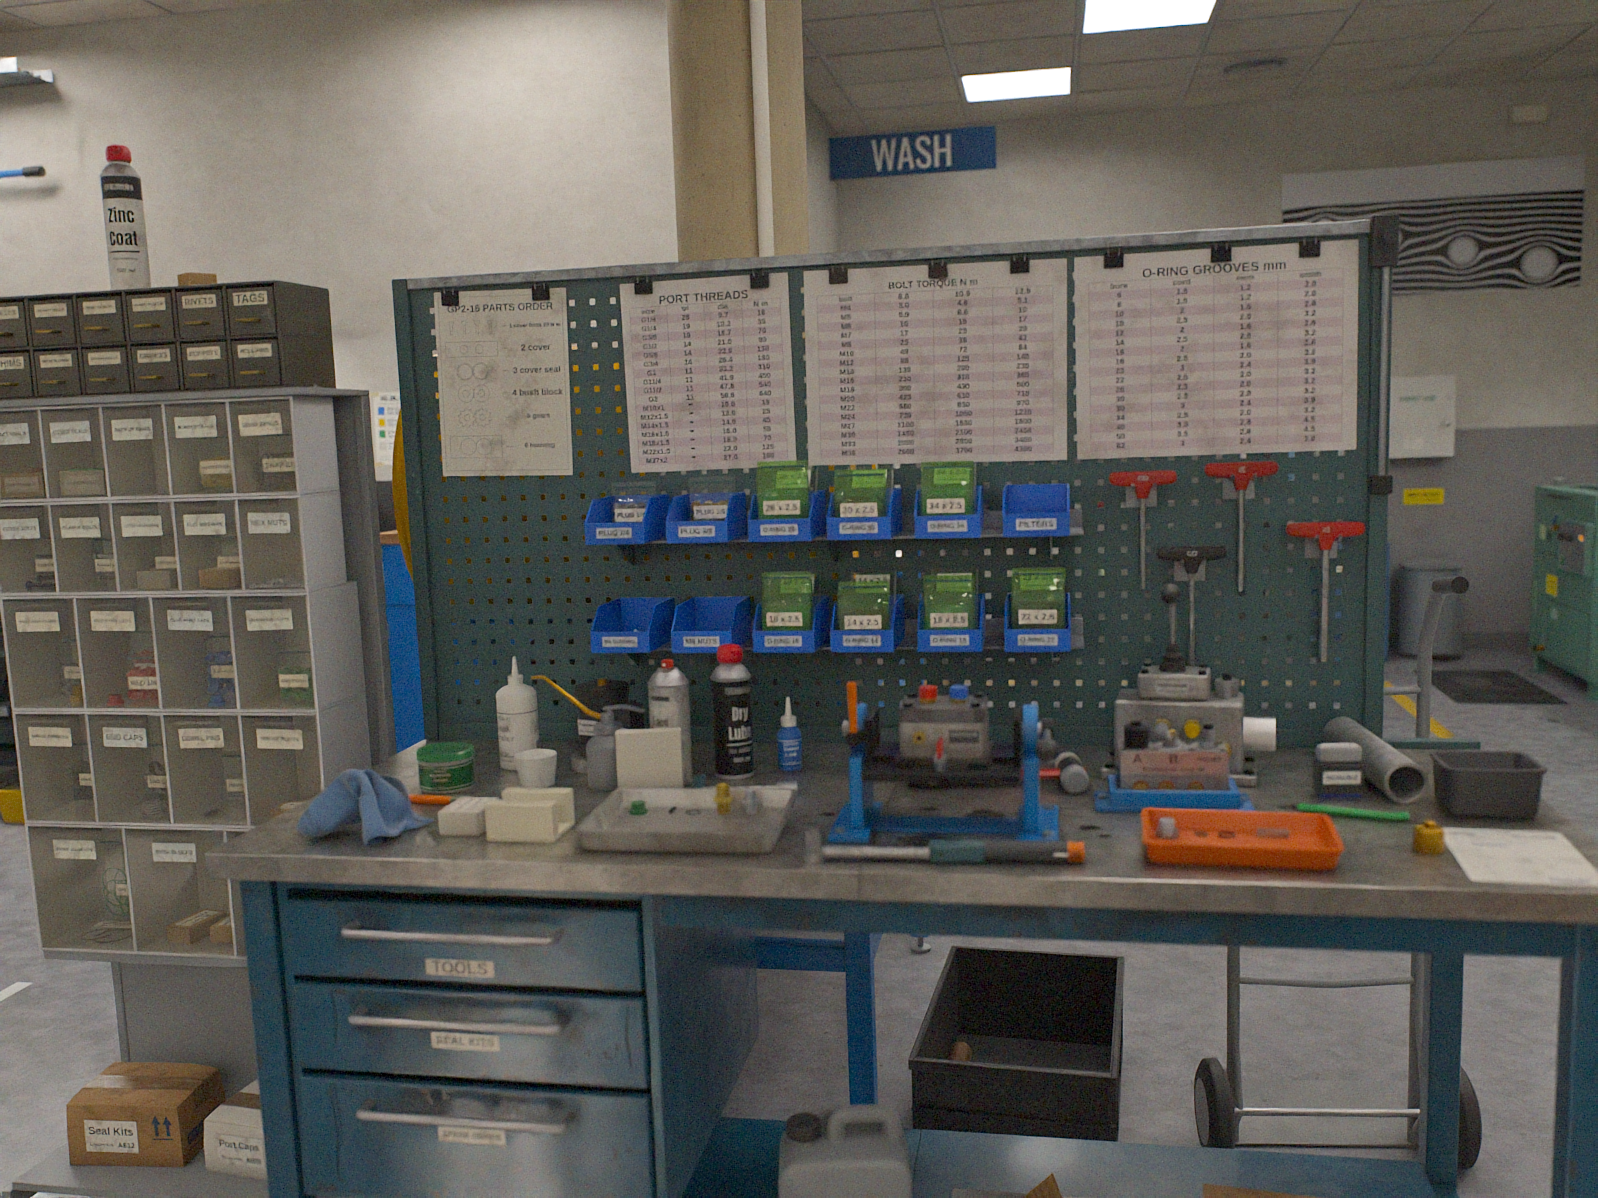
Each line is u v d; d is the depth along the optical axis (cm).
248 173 558.6
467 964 188.3
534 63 529.9
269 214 559.3
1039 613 218.6
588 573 248.2
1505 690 684.5
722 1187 230.7
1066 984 317.8
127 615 236.4
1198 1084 269.7
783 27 372.9
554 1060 187.8
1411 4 604.5
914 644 229.4
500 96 534.2
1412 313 785.6
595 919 183.8
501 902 217.7
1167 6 592.0
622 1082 186.3
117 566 235.9
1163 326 223.2
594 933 184.1
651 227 529.9
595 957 184.5
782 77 373.9
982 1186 228.2
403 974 190.5
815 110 759.3
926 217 829.9
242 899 194.1
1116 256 222.5
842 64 670.9
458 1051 190.5
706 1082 210.2
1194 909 165.5
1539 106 753.7
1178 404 224.4
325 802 196.2
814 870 174.3
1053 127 808.9
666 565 245.2
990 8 587.4
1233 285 220.3
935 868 173.2
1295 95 774.2
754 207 374.0
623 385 242.2
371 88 543.7
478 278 243.4
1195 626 229.1
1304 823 180.3
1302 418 221.1
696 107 373.4
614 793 202.3
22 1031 347.7
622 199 530.6
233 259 565.0
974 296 228.3
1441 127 769.5
